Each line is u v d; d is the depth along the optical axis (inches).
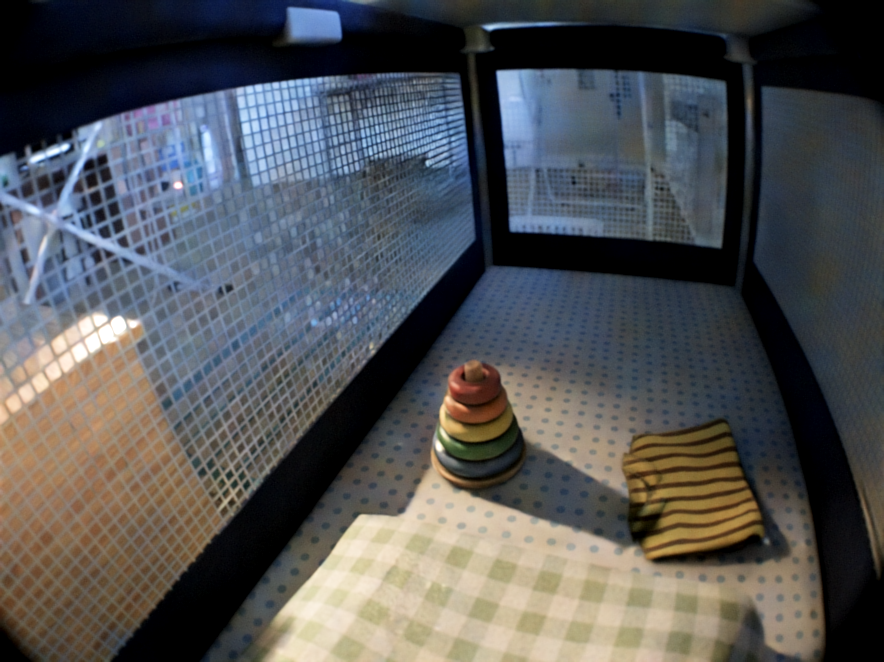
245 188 164.80
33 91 7.00
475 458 19.72
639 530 16.45
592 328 31.09
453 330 33.12
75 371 14.40
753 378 23.44
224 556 15.30
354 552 14.70
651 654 8.63
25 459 12.16
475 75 34.43
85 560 14.32
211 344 53.31
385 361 26.60
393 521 15.58
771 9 13.69
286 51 15.66
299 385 43.26
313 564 17.31
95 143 98.47
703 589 10.14
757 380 23.19
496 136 37.19
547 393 25.62
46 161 8.09
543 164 78.39
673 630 9.06
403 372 28.95
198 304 65.54
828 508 13.27
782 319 23.38
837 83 12.17
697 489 17.27
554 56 31.73
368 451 23.26
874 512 9.41
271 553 17.99
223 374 46.48
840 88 12.02
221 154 196.55
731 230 32.53
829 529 12.59
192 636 13.25
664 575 14.41
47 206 86.71
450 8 23.68
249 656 11.74
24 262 69.06
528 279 39.30
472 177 37.76
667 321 30.61
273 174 159.20
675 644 8.61
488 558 13.26
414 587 12.65
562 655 9.87
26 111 7.01
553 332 31.27
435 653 10.71
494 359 29.30
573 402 24.60
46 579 12.13
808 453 16.91
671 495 17.39
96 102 8.98
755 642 8.33
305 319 55.50
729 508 15.66
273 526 18.13
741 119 27.69
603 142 118.03
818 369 19.70
